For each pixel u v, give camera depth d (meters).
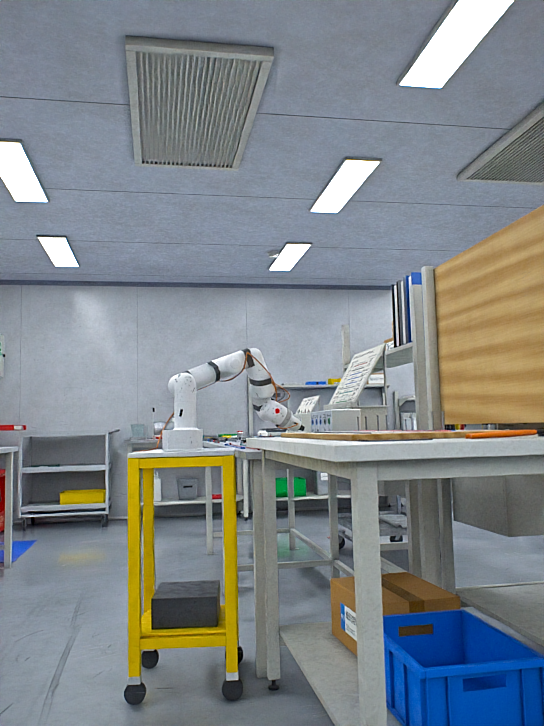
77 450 6.536
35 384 6.529
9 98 3.015
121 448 6.615
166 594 2.224
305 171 3.965
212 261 6.037
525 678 1.397
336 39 2.619
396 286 3.084
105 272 6.352
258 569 2.326
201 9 2.411
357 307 7.229
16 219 4.717
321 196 4.358
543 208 1.959
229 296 6.980
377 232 5.258
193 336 6.866
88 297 6.712
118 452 6.606
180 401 2.325
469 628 1.726
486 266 2.299
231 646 2.113
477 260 2.363
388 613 1.821
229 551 2.143
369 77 2.911
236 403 6.875
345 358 3.907
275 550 2.225
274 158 3.762
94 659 2.517
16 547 5.030
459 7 2.412
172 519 6.409
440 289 2.671
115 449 6.604
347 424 2.575
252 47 2.647
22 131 3.347
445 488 2.642
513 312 2.127
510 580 3.604
